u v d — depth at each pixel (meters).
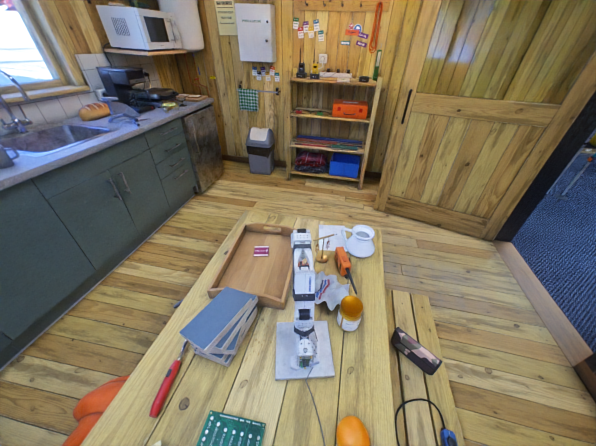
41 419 1.208
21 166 1.283
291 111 2.872
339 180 3.212
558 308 1.778
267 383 0.671
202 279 0.943
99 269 1.809
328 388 0.666
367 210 2.682
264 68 2.814
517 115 1.782
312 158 3.077
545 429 1.235
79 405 0.809
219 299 0.757
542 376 1.420
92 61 2.058
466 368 1.432
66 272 1.534
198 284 0.924
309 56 2.660
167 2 2.337
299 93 2.892
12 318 1.324
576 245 2.329
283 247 1.084
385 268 2.022
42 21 1.765
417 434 0.835
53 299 1.491
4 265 1.259
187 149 2.478
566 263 2.138
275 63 2.764
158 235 2.259
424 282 1.918
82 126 1.814
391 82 2.645
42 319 1.514
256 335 0.776
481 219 2.254
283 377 0.672
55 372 1.363
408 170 2.318
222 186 2.999
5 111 1.612
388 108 2.793
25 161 1.330
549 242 2.352
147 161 2.007
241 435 0.574
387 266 2.040
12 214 1.257
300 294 0.659
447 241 2.314
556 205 2.883
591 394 1.378
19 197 1.272
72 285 1.581
